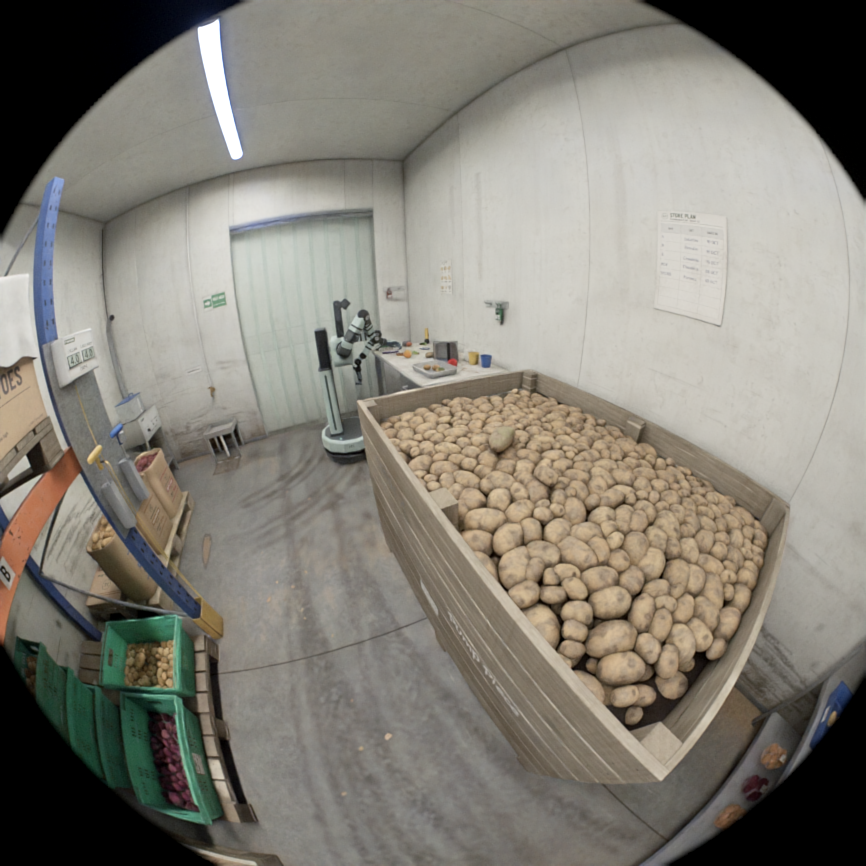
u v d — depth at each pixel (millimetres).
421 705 893
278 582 1428
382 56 564
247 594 1320
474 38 426
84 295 989
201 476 2328
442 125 1491
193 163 1041
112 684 334
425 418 1288
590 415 1262
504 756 661
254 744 587
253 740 603
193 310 2033
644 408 1082
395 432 1205
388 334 3159
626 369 1117
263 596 1328
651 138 507
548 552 609
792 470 499
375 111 1197
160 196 1219
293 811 333
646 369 1024
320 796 443
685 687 311
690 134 358
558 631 467
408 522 926
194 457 2621
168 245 1567
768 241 363
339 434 2471
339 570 1545
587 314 1214
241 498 2077
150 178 853
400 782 563
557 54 449
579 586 521
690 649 340
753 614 307
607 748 219
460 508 770
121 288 1444
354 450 2426
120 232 1129
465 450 998
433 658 1099
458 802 480
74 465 441
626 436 1094
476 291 1945
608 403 1200
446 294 2323
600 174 811
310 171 1907
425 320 2824
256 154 1378
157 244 1487
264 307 2499
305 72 559
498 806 447
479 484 851
